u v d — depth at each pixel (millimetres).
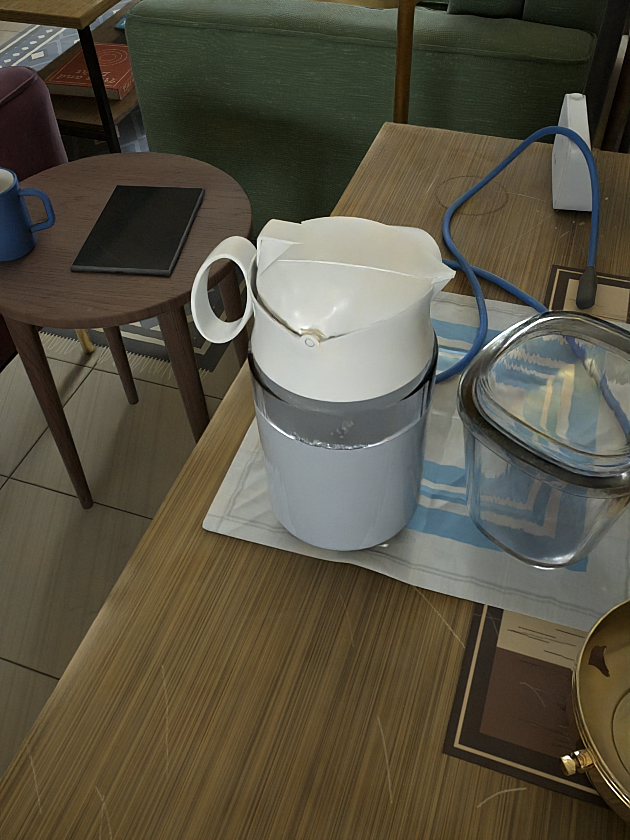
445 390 481
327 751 336
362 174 663
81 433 1457
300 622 378
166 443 1431
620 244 580
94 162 1128
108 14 2899
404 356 301
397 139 702
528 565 394
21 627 1186
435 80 1201
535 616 375
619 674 347
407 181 652
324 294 283
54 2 1788
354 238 289
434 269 284
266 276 296
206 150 1447
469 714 344
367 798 322
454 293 548
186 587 394
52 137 1245
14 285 932
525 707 345
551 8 1190
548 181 644
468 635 370
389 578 393
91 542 1288
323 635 373
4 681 1128
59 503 1346
